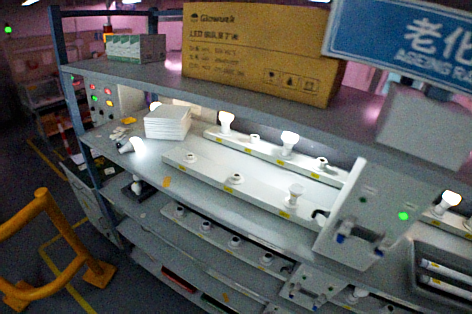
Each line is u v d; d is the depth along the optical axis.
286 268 0.845
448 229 0.645
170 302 1.500
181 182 0.773
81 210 2.143
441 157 0.306
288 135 0.853
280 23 0.410
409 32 0.288
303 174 0.880
